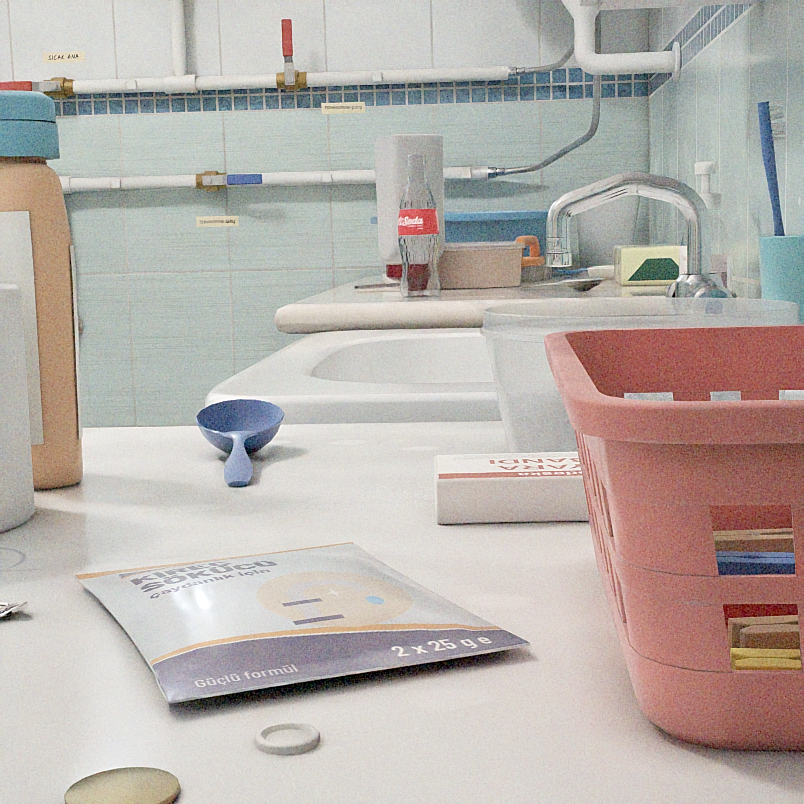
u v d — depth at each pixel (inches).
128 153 100.67
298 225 100.46
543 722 12.45
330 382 39.53
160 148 100.46
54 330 24.34
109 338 102.58
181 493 24.03
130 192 101.04
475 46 97.89
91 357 102.87
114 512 22.52
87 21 99.64
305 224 100.41
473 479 20.79
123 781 11.17
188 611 14.90
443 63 98.21
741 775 11.16
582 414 11.19
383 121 99.04
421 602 15.25
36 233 24.03
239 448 25.83
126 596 16.05
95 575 17.56
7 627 16.00
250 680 13.27
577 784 11.05
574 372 13.16
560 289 69.30
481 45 97.86
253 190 100.36
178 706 13.13
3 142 24.22
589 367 18.28
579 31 81.22
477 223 85.62
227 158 100.20
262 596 15.17
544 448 25.86
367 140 99.30
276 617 14.55
